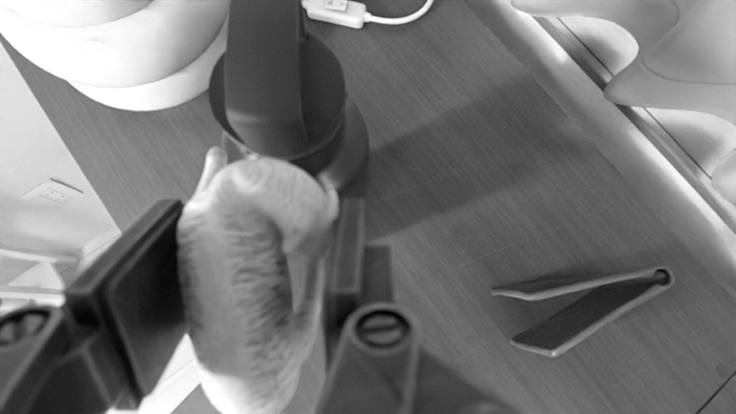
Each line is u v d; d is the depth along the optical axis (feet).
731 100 1.244
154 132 1.318
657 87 1.187
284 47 0.424
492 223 1.303
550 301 1.255
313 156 0.554
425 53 1.434
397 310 0.233
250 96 0.416
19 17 0.896
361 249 0.281
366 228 1.280
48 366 0.213
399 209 1.299
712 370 1.230
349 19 1.402
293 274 1.236
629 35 1.436
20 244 3.419
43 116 2.556
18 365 0.197
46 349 0.213
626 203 1.341
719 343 1.250
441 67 1.424
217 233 0.292
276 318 0.314
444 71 1.421
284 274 0.330
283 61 0.421
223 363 0.297
